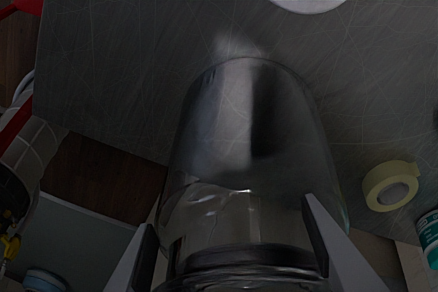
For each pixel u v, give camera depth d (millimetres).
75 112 245
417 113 225
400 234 344
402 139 244
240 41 199
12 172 782
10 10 820
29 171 860
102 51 207
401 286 420
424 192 290
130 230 1931
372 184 261
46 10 185
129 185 1629
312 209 104
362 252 463
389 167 256
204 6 184
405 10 172
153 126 250
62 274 2637
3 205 746
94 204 1774
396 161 259
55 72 219
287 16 185
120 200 1725
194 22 192
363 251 466
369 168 269
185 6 185
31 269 2571
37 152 909
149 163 1508
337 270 77
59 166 1571
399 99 218
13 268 2805
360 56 199
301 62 206
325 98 224
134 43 203
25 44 1094
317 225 97
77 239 2095
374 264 454
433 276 355
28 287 2462
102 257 2247
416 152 253
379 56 197
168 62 212
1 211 734
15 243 802
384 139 246
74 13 188
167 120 246
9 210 763
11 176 767
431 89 209
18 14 1003
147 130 253
